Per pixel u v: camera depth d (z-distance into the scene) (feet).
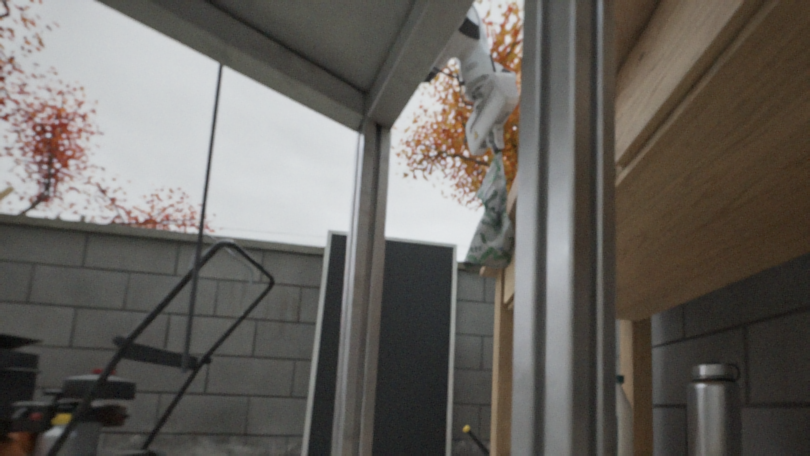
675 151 1.288
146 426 5.627
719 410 2.208
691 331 3.389
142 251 5.858
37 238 5.618
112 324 5.680
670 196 1.552
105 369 3.607
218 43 1.257
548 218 0.591
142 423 5.621
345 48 1.380
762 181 1.434
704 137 1.220
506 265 2.680
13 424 3.677
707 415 2.241
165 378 5.739
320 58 1.423
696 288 2.645
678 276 2.431
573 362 0.532
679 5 1.088
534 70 0.653
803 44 0.908
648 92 1.225
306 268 6.285
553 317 0.561
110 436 5.533
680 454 3.453
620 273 2.414
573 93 0.575
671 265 2.259
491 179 2.738
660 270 2.342
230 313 6.000
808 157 1.295
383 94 1.439
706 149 1.274
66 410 3.948
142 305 5.780
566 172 0.566
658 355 3.850
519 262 0.639
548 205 0.625
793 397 2.425
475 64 2.587
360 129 1.620
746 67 0.972
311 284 6.274
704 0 0.985
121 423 4.431
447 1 1.103
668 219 1.734
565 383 0.530
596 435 0.569
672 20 1.117
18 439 3.766
